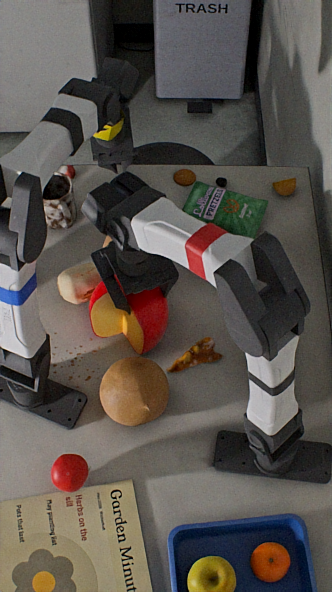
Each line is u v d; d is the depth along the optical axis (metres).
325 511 1.057
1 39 2.162
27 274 0.935
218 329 1.244
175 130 2.592
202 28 2.365
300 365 1.203
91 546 1.022
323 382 1.185
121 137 1.117
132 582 0.992
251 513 1.057
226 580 0.935
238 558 1.013
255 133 2.585
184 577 0.997
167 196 1.422
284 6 1.901
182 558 1.014
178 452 1.114
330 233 1.343
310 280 1.305
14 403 1.149
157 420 1.146
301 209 1.404
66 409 1.144
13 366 1.063
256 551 0.983
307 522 1.048
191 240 0.819
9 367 1.072
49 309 1.267
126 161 1.161
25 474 1.091
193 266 0.840
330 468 1.086
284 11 1.903
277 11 2.047
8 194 0.885
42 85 2.338
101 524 1.042
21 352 1.030
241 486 1.082
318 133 1.453
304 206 1.409
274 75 2.145
